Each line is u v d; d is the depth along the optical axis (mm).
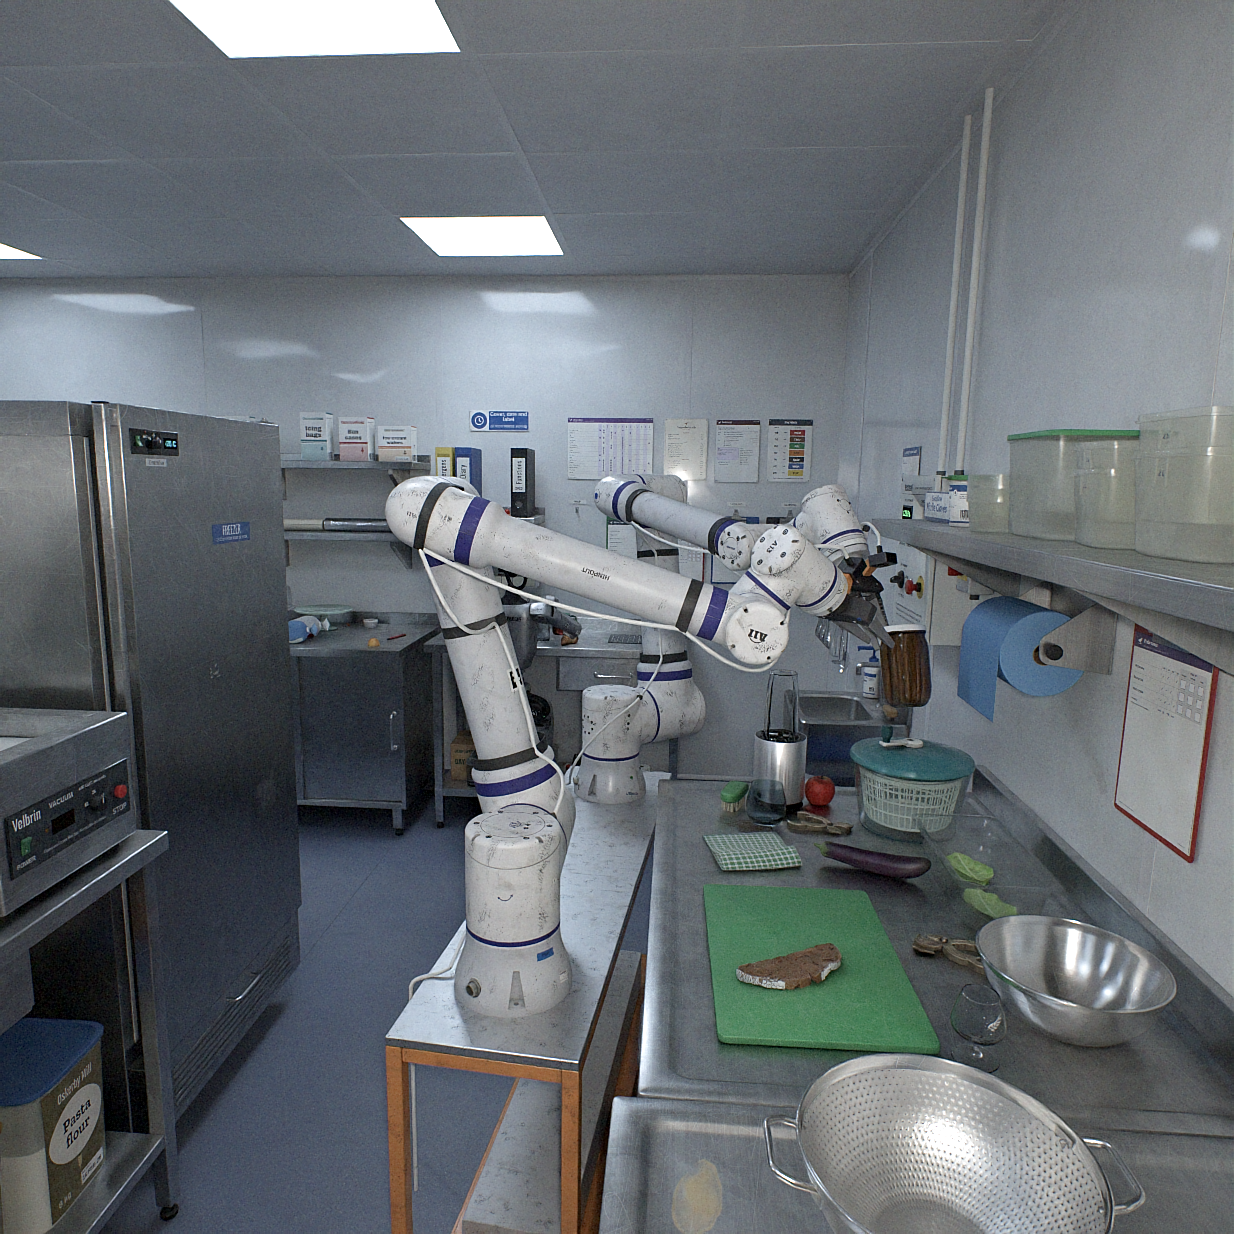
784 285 4039
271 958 2535
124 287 4295
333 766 3947
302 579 4466
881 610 1806
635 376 4162
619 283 4098
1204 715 1229
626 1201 903
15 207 3175
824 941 1413
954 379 2423
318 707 3907
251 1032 2576
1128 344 1487
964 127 2280
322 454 4155
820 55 1965
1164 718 1329
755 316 4072
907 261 2977
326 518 4218
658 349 4133
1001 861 1750
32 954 1939
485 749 1552
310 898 3398
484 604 1516
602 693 2306
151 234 3509
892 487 3100
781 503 4200
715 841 1819
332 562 4438
